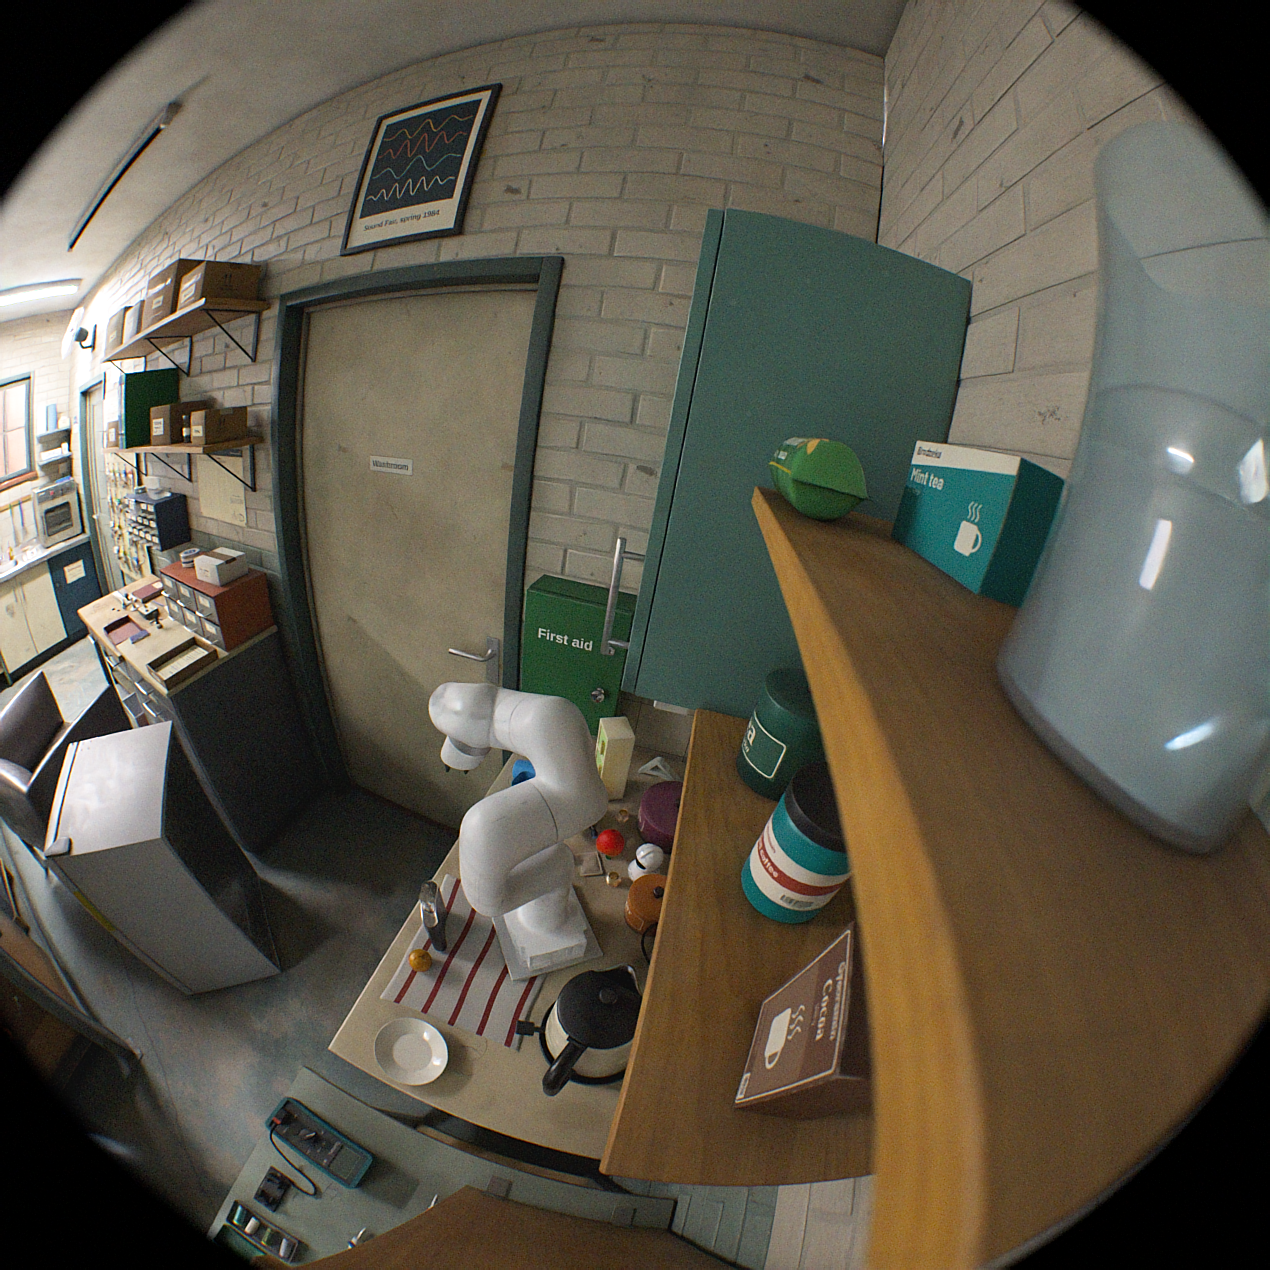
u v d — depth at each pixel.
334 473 1.193
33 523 1.335
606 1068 0.421
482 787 1.591
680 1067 0.183
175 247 0.824
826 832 0.247
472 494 1.131
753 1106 0.144
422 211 0.749
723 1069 0.181
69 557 1.628
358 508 1.223
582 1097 0.422
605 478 0.962
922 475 0.273
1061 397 0.200
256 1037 0.660
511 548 1.060
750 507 0.465
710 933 0.280
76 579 1.733
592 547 1.033
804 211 0.639
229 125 0.434
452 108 0.601
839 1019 0.129
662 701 0.584
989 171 0.213
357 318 0.979
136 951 0.489
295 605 1.343
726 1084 0.171
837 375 0.390
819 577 0.162
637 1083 0.171
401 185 0.718
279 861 1.330
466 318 0.942
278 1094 0.516
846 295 0.353
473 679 1.378
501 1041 0.489
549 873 0.560
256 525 1.248
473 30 0.418
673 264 0.750
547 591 0.995
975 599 0.189
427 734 1.541
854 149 0.537
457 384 1.017
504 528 1.151
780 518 0.271
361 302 0.944
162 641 1.073
